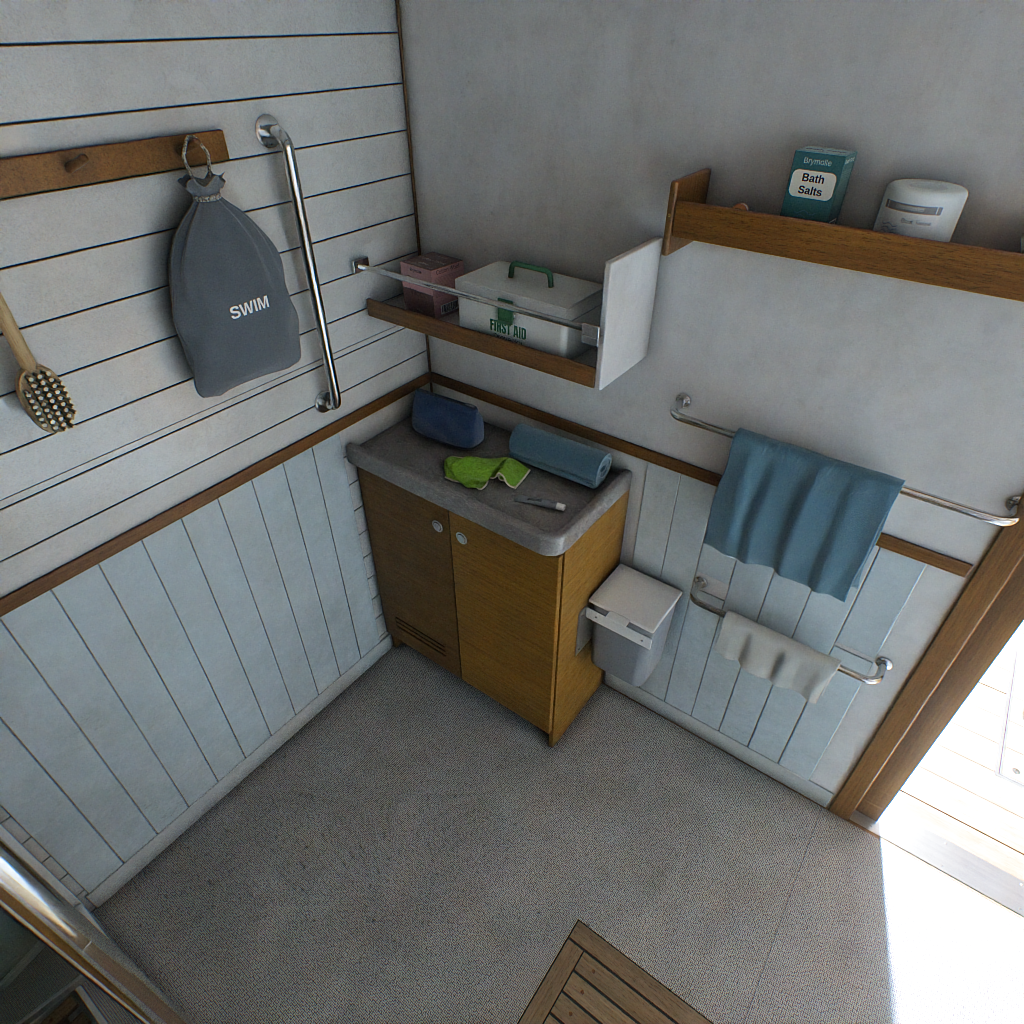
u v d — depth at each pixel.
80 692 1.386
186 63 1.111
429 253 1.620
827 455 1.338
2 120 0.945
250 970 1.544
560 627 1.660
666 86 1.166
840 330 1.201
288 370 1.519
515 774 1.942
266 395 1.495
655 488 1.647
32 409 1.060
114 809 1.577
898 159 1.023
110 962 0.487
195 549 1.489
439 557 1.796
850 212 1.097
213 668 1.669
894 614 1.427
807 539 1.355
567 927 1.620
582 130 1.297
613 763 1.972
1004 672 2.257
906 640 1.446
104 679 1.421
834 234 0.995
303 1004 1.492
